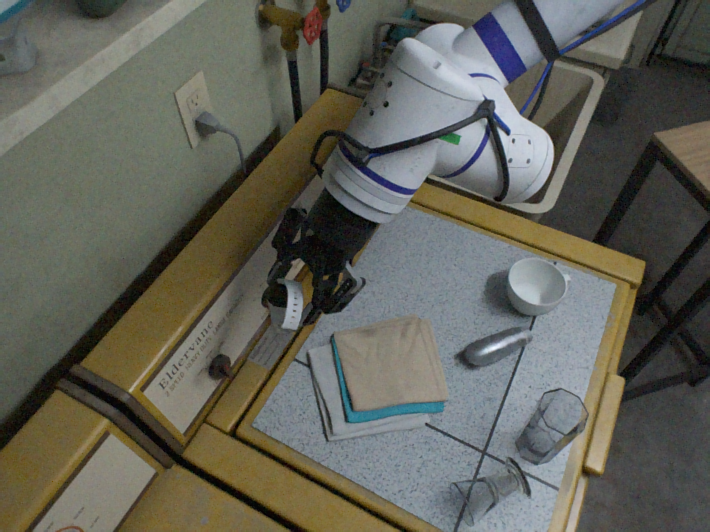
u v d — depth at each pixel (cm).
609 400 84.2
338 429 79.2
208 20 85.6
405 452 79.2
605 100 256.3
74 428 65.0
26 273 72.5
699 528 158.3
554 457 78.8
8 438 81.1
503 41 63.5
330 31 123.1
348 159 55.1
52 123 67.5
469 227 104.9
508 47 63.6
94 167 76.1
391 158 53.3
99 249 83.0
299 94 108.8
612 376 86.6
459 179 59.3
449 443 79.9
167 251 98.8
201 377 79.6
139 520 74.3
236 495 81.5
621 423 176.6
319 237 63.3
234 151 106.2
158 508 75.2
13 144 36.5
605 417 82.6
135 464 72.1
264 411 82.8
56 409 66.4
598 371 87.1
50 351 81.9
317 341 89.9
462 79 50.2
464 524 73.5
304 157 92.8
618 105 255.1
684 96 277.1
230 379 86.7
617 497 163.2
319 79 127.0
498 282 96.9
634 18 153.9
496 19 63.8
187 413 79.0
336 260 61.8
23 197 67.7
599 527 158.3
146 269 95.3
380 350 87.0
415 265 99.2
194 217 102.4
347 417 80.2
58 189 72.0
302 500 75.7
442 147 53.9
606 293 95.6
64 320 82.1
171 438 76.5
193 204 100.6
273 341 90.4
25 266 71.9
